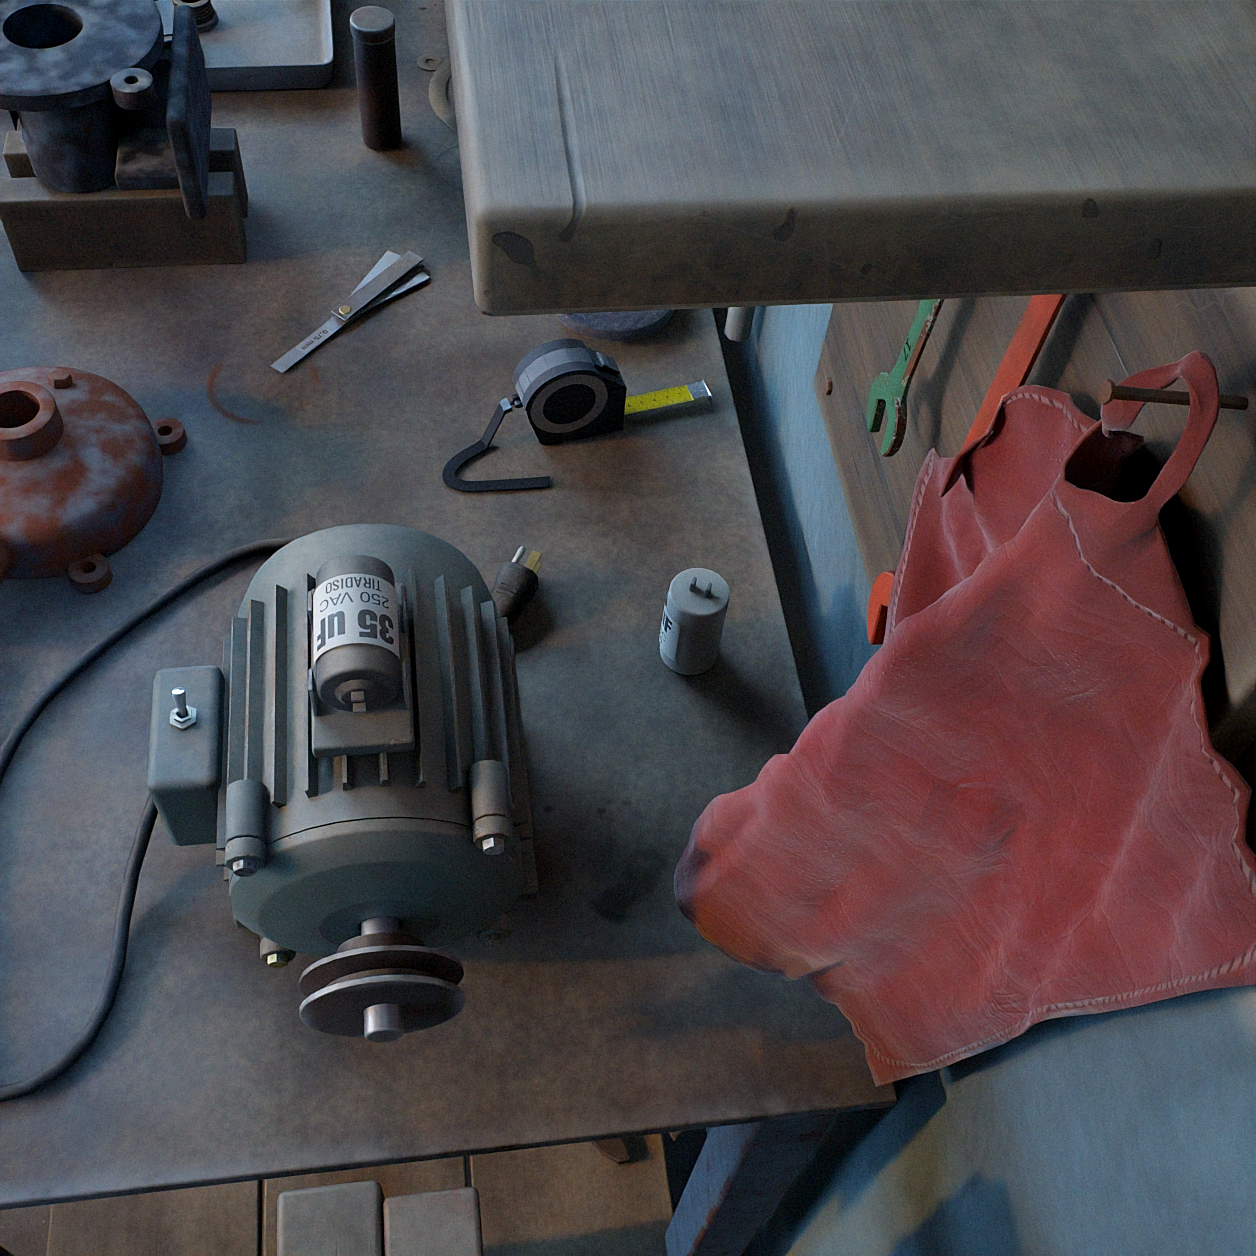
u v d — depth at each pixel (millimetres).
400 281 1099
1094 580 442
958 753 548
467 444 1014
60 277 1081
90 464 916
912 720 545
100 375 1027
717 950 810
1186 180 262
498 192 247
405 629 707
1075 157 264
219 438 1001
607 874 832
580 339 1083
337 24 1290
